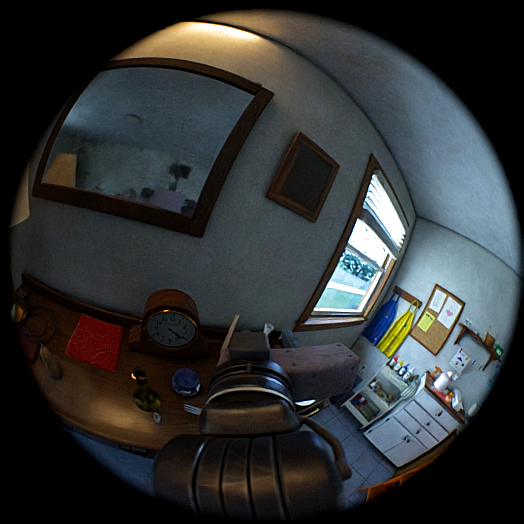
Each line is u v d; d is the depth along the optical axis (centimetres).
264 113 40.9
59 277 27.2
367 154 66.3
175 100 26.4
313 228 70.3
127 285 45.4
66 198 20.4
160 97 23.3
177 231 45.7
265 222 59.7
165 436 19.6
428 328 99.4
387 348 132.2
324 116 48.5
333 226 75.1
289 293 80.0
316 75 35.7
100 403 15.3
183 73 20.6
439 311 93.2
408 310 123.8
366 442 72.2
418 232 128.3
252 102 35.4
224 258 58.6
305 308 90.2
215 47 16.3
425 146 43.5
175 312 40.4
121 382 26.6
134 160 30.7
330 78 37.7
